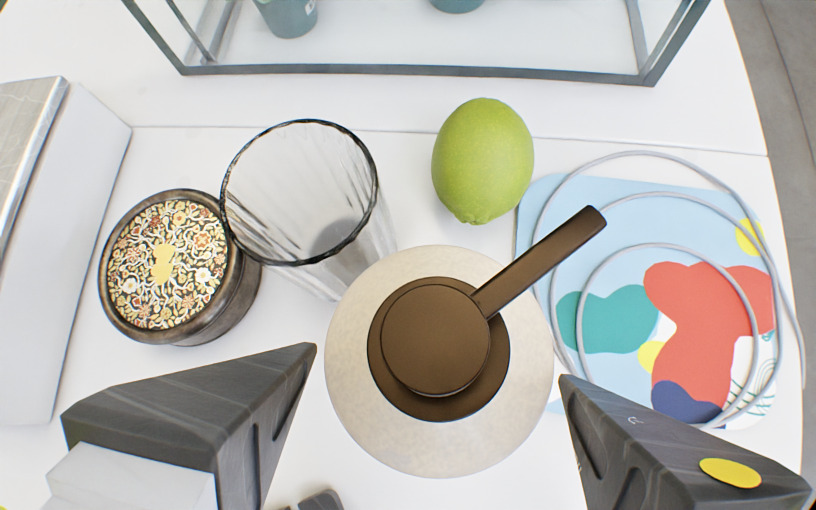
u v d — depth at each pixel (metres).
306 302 0.252
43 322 0.234
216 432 0.059
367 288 0.122
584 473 0.088
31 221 0.223
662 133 0.268
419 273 0.117
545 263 0.075
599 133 0.272
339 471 0.221
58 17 0.366
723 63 0.282
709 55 0.285
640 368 0.221
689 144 0.264
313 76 0.306
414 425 0.103
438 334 0.069
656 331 0.226
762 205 0.246
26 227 0.219
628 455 0.071
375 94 0.296
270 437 0.080
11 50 0.362
